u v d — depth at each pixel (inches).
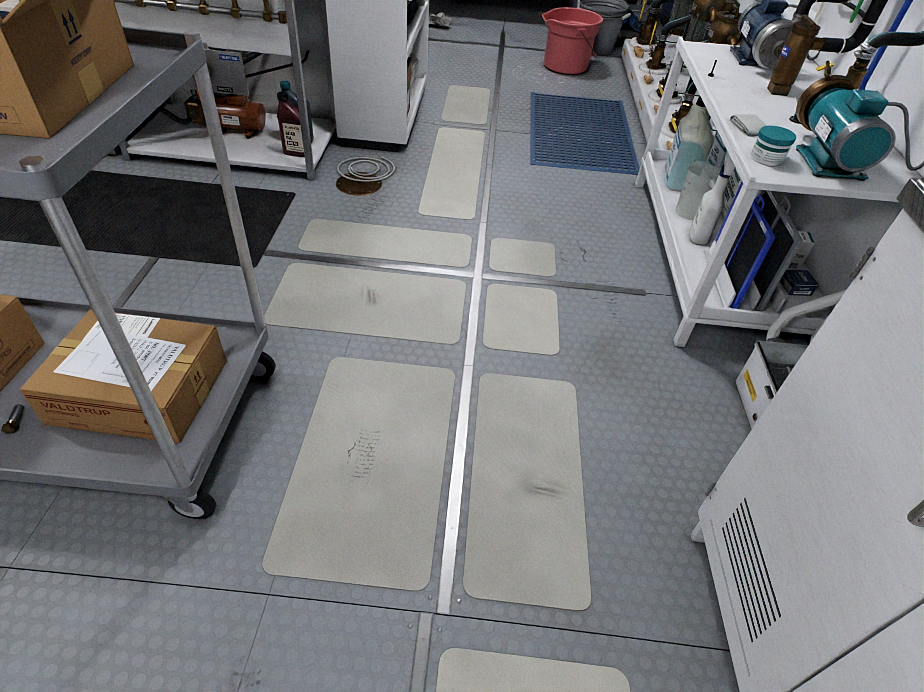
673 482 58.35
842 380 33.85
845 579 31.96
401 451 58.88
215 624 46.62
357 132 100.48
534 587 50.05
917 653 26.91
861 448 31.72
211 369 55.05
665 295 79.09
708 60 79.46
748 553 42.20
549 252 84.36
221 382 56.17
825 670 32.93
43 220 82.22
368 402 63.03
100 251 78.42
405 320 72.47
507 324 73.07
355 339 69.72
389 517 53.76
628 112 120.19
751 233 67.39
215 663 44.71
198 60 41.51
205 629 46.33
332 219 87.06
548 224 89.59
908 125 56.37
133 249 78.98
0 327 52.95
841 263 70.66
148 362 51.07
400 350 68.89
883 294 31.32
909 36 56.60
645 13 158.36
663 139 103.38
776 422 40.26
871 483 30.72
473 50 139.92
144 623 46.41
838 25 76.34
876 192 56.43
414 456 58.55
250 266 55.14
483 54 138.48
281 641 46.01
